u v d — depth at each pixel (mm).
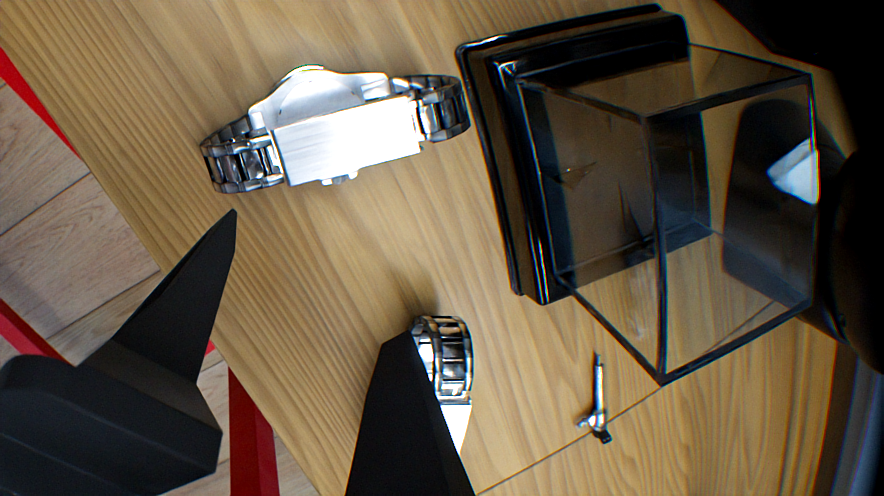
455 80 174
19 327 880
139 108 212
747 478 298
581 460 286
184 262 142
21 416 78
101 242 1027
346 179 214
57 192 987
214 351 1121
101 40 200
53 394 72
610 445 281
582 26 176
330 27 195
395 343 169
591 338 250
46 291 1073
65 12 195
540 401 268
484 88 189
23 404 75
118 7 194
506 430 276
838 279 139
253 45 200
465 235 231
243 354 259
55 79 207
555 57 172
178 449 78
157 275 1054
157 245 238
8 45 200
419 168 219
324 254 237
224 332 255
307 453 284
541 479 292
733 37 172
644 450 283
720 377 259
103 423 75
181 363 105
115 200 229
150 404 79
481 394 266
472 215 226
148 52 202
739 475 296
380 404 164
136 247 1030
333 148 174
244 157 179
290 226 232
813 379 257
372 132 171
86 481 88
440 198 224
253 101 210
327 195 226
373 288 243
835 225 137
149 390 82
